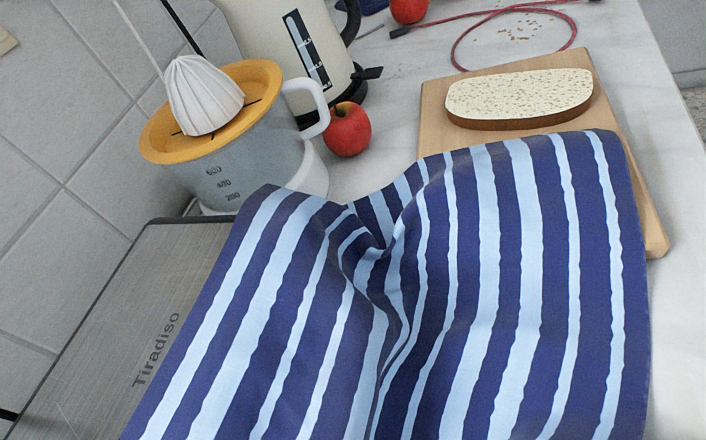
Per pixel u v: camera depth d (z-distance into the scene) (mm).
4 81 376
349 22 612
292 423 241
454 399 291
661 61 433
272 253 306
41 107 405
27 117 393
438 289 354
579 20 532
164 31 554
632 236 300
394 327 296
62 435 267
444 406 291
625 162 316
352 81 582
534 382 281
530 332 296
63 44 427
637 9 503
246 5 473
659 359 265
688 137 362
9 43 378
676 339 268
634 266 295
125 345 299
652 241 296
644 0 1306
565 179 326
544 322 301
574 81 410
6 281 373
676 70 1454
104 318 327
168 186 553
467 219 343
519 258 330
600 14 524
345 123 477
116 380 281
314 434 235
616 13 513
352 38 618
